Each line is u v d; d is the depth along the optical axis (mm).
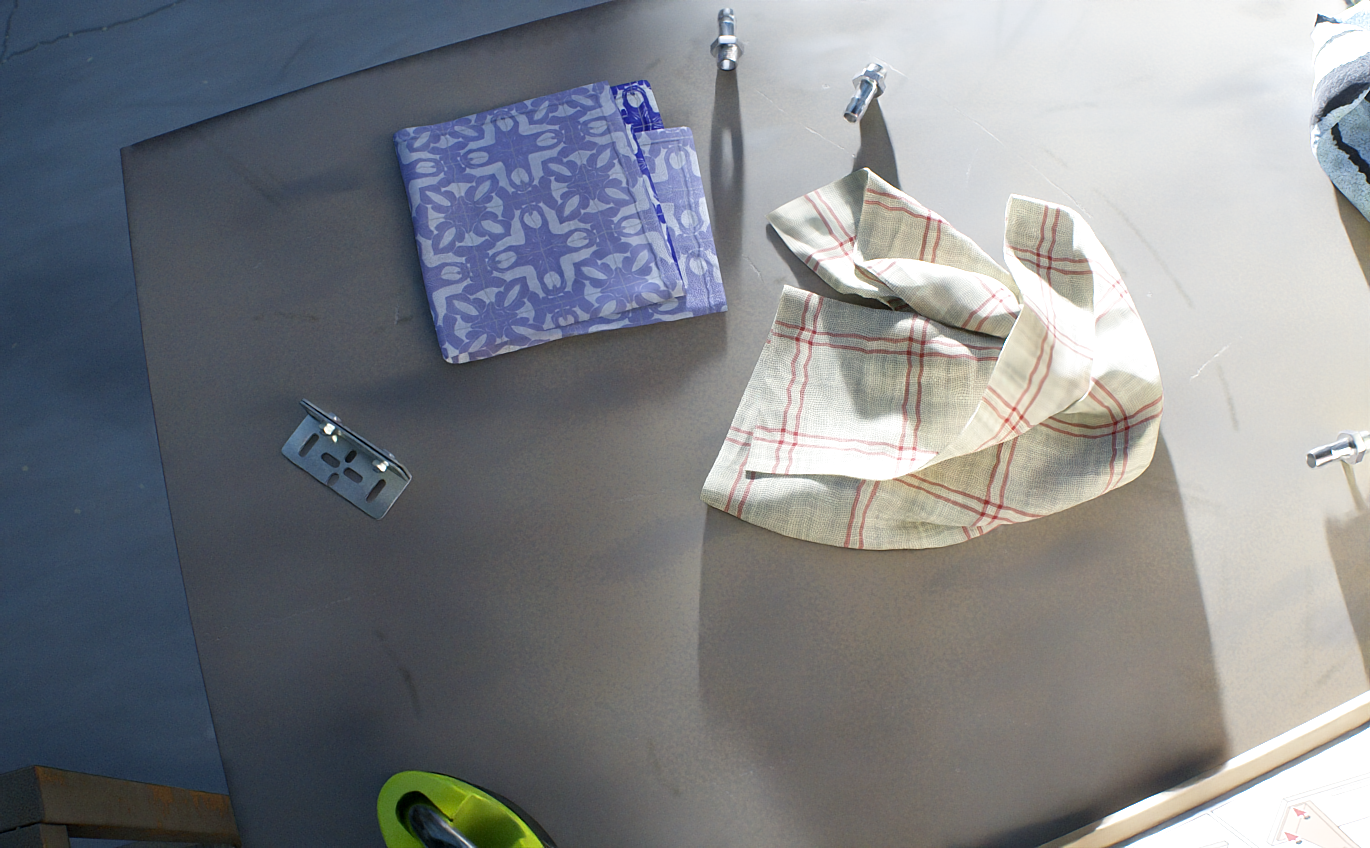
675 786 491
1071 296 573
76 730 1273
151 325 568
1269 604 523
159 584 1343
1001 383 517
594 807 487
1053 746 498
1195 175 612
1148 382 525
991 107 625
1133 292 583
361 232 589
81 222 1531
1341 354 573
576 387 559
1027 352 527
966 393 541
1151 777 493
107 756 1264
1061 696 507
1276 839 432
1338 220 605
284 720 497
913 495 521
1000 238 593
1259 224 602
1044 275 577
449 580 523
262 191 598
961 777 493
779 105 622
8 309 1479
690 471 544
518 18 1664
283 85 1618
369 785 488
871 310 566
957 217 598
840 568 528
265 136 612
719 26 628
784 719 502
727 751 497
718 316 574
